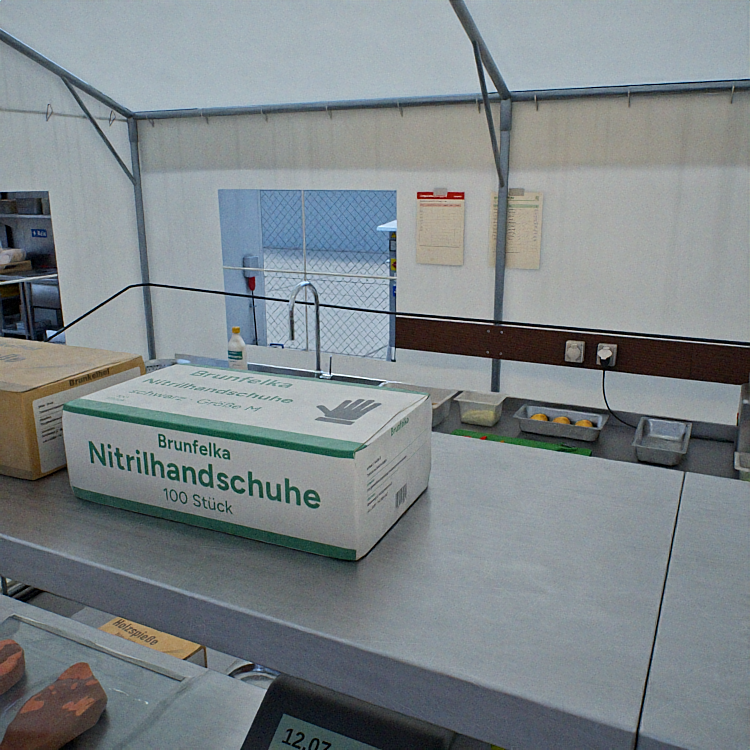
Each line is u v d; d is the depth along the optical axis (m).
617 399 2.844
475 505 0.464
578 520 0.443
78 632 0.855
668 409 2.774
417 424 0.458
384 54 2.591
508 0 2.161
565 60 2.441
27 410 0.489
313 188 3.214
